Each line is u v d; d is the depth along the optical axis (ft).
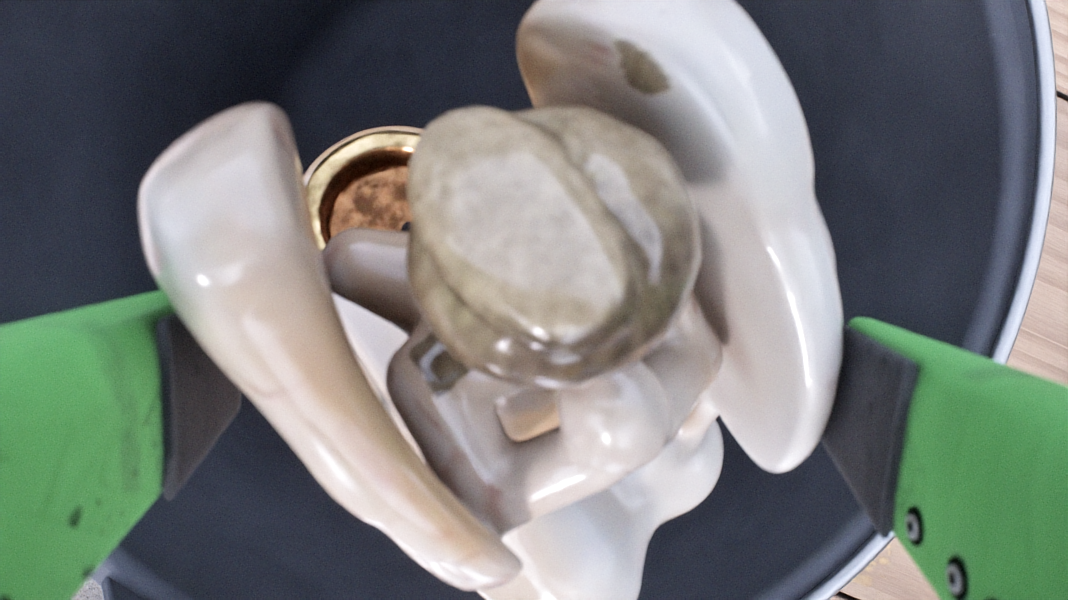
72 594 0.240
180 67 1.162
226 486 0.985
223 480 0.991
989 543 0.232
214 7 1.170
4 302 0.813
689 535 0.968
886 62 0.947
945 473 0.259
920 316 0.868
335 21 1.522
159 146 1.158
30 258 0.869
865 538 0.781
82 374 0.237
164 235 0.225
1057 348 1.678
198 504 0.918
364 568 0.974
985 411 0.243
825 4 1.028
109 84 1.010
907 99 0.922
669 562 0.934
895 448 0.290
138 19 1.022
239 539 0.912
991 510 0.232
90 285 0.967
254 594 0.840
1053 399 0.229
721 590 0.835
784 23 1.150
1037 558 0.210
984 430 0.241
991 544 0.231
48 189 0.913
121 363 0.258
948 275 0.837
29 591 0.213
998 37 0.754
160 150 1.162
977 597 0.237
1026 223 0.762
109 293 1.001
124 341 0.262
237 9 1.229
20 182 0.865
